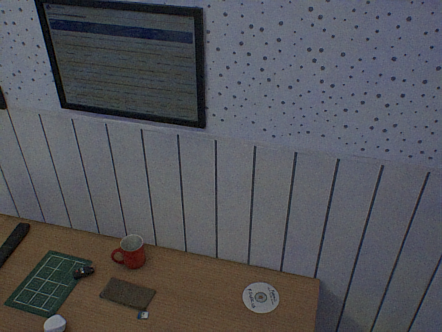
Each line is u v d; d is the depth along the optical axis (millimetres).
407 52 956
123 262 1462
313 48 1004
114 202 1490
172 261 1496
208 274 1452
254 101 1125
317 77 1043
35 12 1136
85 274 1428
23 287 1396
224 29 1032
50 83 1261
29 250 1530
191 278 1437
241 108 1147
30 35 1181
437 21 904
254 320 1311
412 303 1408
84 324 1293
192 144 1256
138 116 1225
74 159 1416
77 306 1344
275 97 1103
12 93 1321
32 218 1665
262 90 1100
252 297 1377
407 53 957
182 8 1008
